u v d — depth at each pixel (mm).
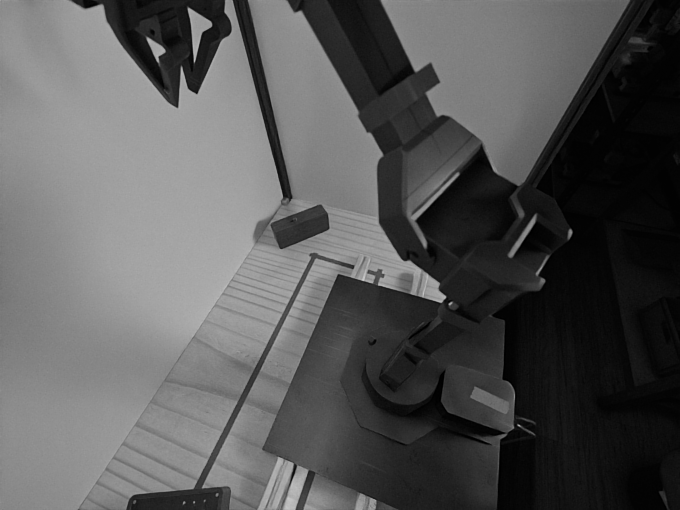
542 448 1124
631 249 1376
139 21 198
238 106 613
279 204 894
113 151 402
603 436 1140
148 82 423
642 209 1669
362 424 516
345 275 751
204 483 511
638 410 1188
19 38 292
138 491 508
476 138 216
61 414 427
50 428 418
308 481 509
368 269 759
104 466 524
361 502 467
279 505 474
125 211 440
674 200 1808
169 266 548
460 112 565
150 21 210
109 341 470
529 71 481
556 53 453
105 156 394
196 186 560
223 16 266
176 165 505
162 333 575
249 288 737
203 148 553
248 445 542
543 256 206
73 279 396
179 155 506
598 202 1711
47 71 318
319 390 559
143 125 433
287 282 744
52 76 322
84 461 483
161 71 248
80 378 441
